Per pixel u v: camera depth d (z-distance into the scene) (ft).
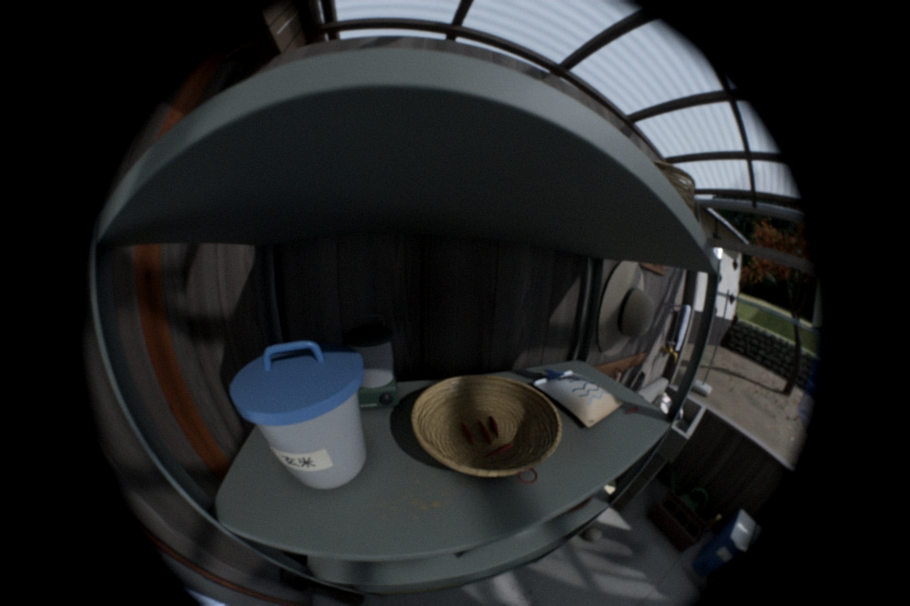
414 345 1.589
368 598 1.190
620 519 2.249
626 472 2.693
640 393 2.916
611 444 0.862
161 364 0.541
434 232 1.224
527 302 1.725
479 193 0.497
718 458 1.306
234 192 0.235
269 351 0.577
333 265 1.270
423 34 0.812
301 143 0.183
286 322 1.279
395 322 1.501
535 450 0.860
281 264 1.153
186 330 0.891
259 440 0.751
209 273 0.937
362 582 0.639
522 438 1.003
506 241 1.521
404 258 1.384
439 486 0.737
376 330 1.175
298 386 0.539
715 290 0.609
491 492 0.704
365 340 1.088
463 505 0.645
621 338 2.187
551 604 0.993
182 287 0.812
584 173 0.277
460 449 0.945
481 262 1.525
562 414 1.188
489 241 1.491
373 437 0.990
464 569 0.853
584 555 1.785
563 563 1.768
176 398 0.655
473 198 0.545
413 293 1.472
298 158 0.222
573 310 1.891
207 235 0.400
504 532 0.514
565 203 0.470
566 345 2.000
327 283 1.293
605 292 1.902
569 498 0.613
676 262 0.750
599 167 0.237
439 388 1.277
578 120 0.166
